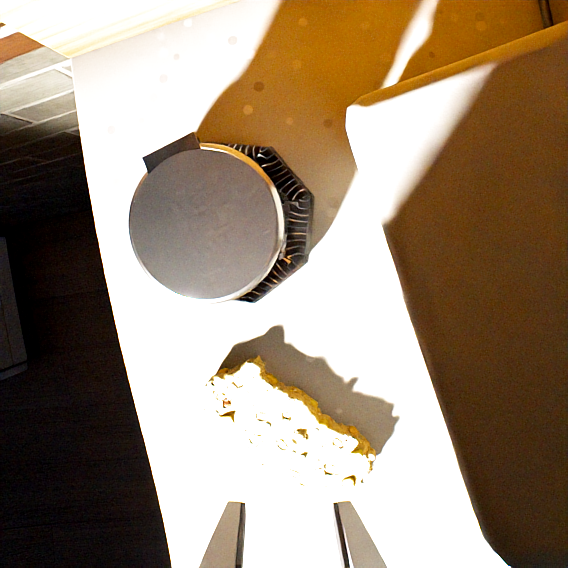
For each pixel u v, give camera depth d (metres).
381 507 0.219
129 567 0.994
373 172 0.138
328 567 0.216
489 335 0.117
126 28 0.308
